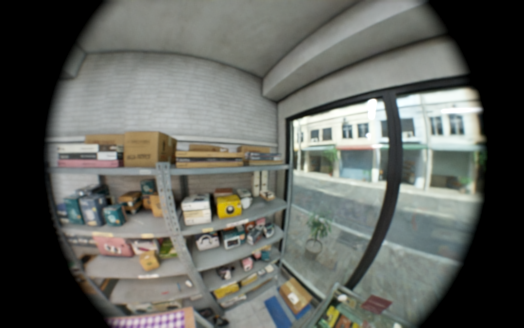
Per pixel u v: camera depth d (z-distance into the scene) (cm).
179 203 62.8
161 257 32.0
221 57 71.6
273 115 124.7
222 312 39.2
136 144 26.2
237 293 54.3
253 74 103.8
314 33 42.1
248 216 62.4
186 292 29.5
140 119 43.0
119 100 26.3
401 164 27.8
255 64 87.0
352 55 36.0
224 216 56.8
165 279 30.5
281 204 82.0
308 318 30.0
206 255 50.3
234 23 38.5
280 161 82.1
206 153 46.3
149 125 49.0
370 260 31.5
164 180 32.7
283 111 117.9
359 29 18.1
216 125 85.7
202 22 31.1
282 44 60.0
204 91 75.0
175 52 47.5
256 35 51.4
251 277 68.8
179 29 28.9
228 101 90.3
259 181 106.8
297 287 54.4
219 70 79.9
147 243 29.9
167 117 58.3
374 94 37.7
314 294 59.1
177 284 32.1
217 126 86.3
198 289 33.7
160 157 36.2
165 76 49.7
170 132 61.5
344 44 31.0
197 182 77.5
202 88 73.4
